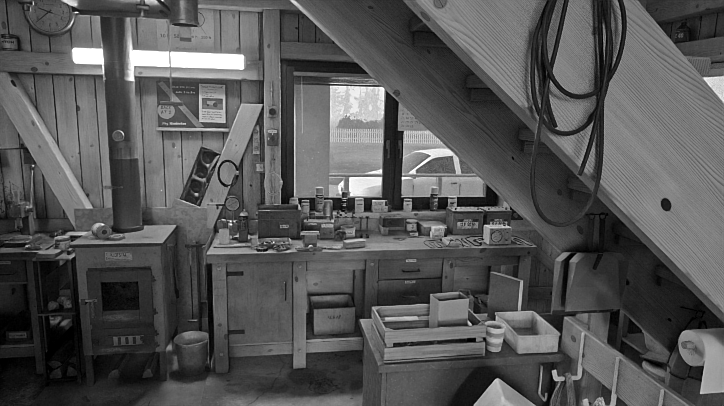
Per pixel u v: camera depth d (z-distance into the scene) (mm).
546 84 917
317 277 4090
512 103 983
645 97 1002
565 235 1958
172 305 3617
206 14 3774
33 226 3584
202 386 3374
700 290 1117
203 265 3936
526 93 960
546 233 1943
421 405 2196
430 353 2155
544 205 1920
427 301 3717
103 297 3508
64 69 3565
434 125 1794
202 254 3919
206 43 3811
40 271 3373
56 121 3748
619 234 1947
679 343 1465
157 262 3266
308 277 4078
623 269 1902
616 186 1027
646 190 1040
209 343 3548
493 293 2591
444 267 3686
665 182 1044
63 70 3565
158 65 3601
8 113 3572
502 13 925
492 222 4071
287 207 3949
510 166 1869
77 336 3301
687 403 1564
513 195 1892
